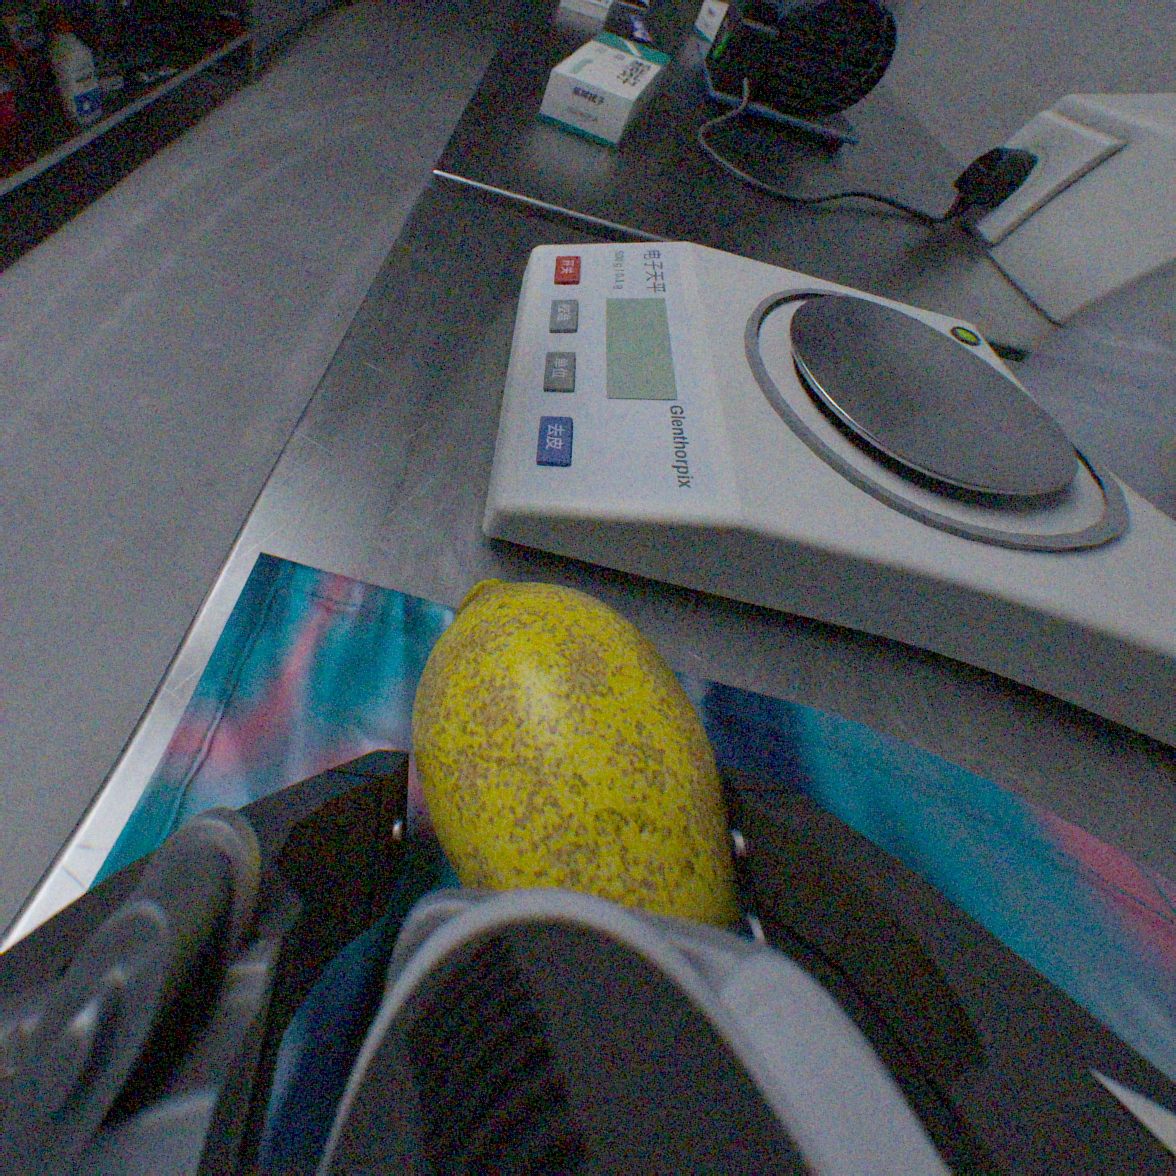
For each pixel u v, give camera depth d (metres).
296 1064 0.156
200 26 2.104
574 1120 0.053
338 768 0.155
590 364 0.282
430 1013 0.063
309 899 0.127
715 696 0.228
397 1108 0.059
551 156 0.523
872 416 0.252
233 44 2.089
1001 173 0.555
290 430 1.272
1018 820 0.229
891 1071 0.122
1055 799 0.239
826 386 0.260
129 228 1.602
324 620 0.218
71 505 1.063
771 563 0.228
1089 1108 0.098
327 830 0.133
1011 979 0.110
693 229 0.486
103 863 0.166
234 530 1.098
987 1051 0.098
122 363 1.298
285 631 0.212
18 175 1.351
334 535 0.242
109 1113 0.086
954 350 0.304
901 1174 0.068
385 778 0.149
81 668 0.899
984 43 0.886
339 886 0.136
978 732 0.246
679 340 0.288
